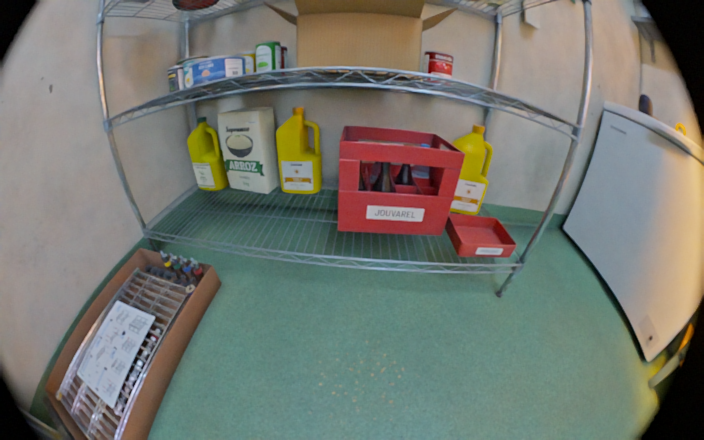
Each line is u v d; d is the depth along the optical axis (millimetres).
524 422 236
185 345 425
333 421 327
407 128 789
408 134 673
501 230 574
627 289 324
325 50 376
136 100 506
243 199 1064
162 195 750
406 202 556
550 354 363
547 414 222
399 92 703
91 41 204
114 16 216
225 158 786
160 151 701
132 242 593
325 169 931
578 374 266
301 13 326
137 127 550
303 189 801
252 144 711
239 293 606
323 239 842
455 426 287
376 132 680
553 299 525
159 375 308
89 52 220
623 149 363
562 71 475
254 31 610
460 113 718
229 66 371
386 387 392
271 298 601
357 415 339
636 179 305
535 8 330
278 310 567
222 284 629
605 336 309
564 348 359
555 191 365
